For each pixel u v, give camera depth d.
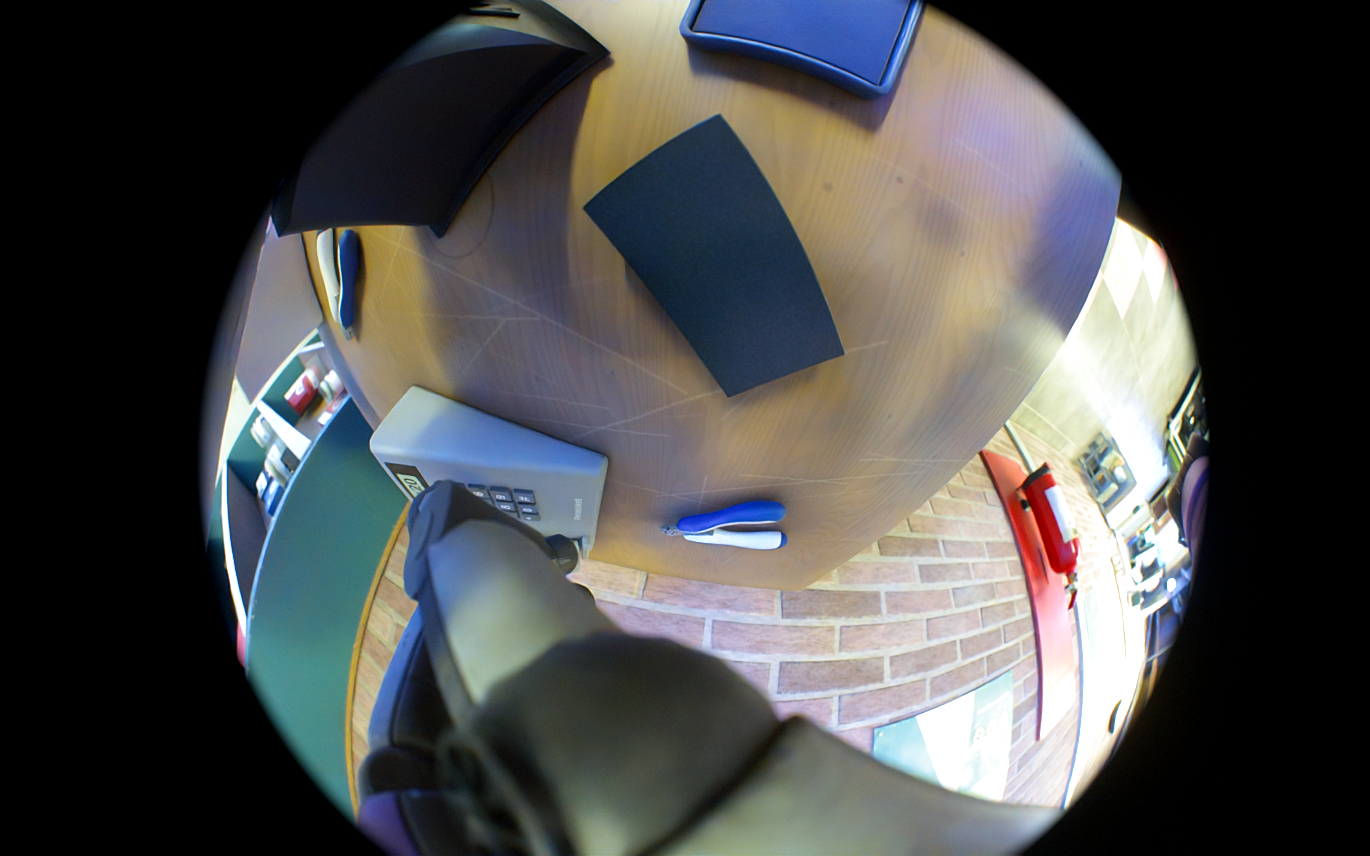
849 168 0.061
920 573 0.480
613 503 0.266
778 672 0.359
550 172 0.069
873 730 0.286
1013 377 0.104
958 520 0.582
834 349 0.096
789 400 0.152
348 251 0.053
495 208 0.077
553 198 0.078
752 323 0.094
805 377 0.139
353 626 0.193
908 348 0.114
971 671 0.330
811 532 0.266
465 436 0.165
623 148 0.064
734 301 0.089
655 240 0.074
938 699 0.307
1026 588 0.452
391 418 0.139
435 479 0.165
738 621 0.406
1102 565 0.496
